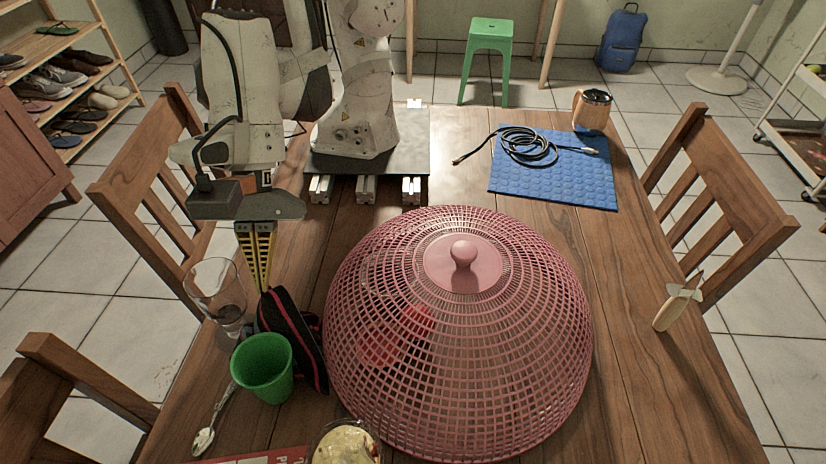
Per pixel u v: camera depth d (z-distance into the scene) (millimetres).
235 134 481
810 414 1390
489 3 2993
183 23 3230
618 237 905
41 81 2094
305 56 579
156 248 891
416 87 2888
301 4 570
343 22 870
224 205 413
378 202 973
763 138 2512
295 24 580
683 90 2908
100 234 1911
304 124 1194
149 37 3114
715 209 2076
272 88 509
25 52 2020
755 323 1629
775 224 740
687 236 1946
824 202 2123
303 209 563
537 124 1209
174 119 1046
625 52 2927
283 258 854
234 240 1895
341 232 906
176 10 3164
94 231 1923
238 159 494
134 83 2562
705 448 614
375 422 589
